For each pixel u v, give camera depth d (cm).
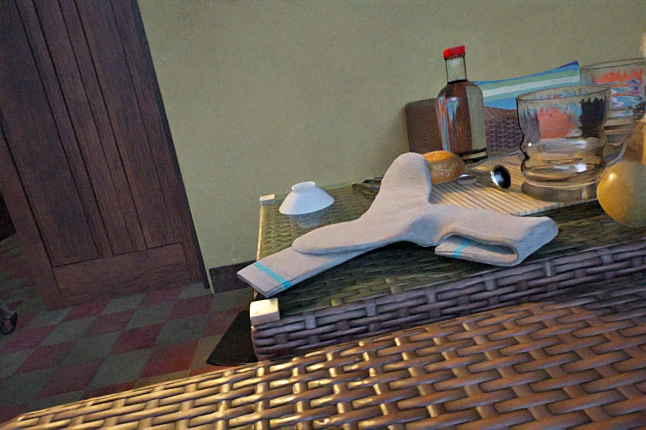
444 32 193.6
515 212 42.4
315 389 26.8
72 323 216.0
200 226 210.2
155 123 208.3
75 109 204.4
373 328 34.0
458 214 42.4
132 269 227.5
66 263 225.6
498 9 192.6
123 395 29.8
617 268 34.9
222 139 199.8
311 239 42.8
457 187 53.0
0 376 181.5
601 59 201.7
